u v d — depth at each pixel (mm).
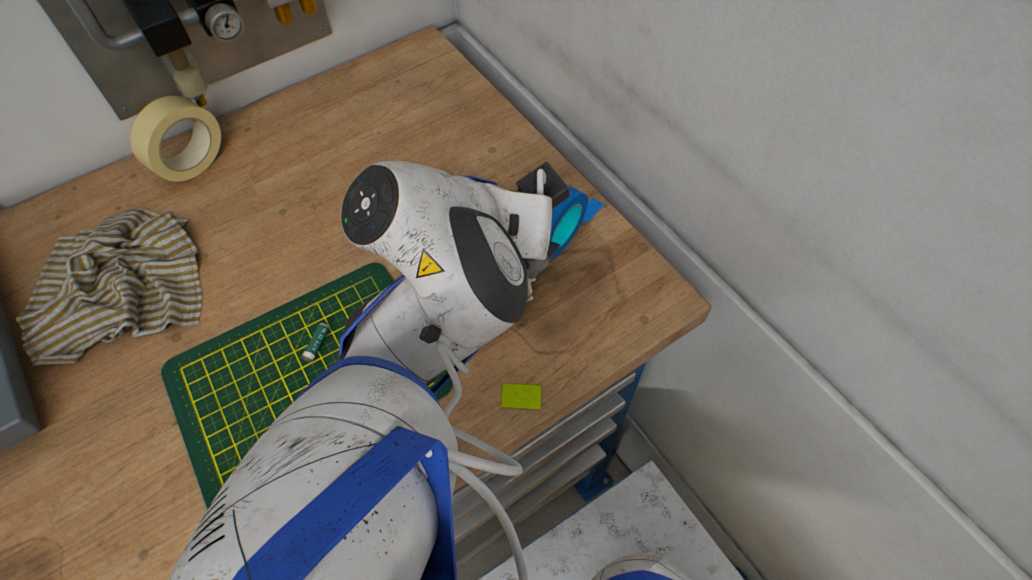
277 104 1043
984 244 535
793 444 928
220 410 765
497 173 958
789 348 831
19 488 723
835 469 871
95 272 856
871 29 525
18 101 850
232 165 974
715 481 1217
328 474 295
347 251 887
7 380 739
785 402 892
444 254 533
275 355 802
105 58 870
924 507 758
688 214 866
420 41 1120
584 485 1589
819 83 592
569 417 863
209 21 819
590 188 939
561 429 876
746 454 1061
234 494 290
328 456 303
